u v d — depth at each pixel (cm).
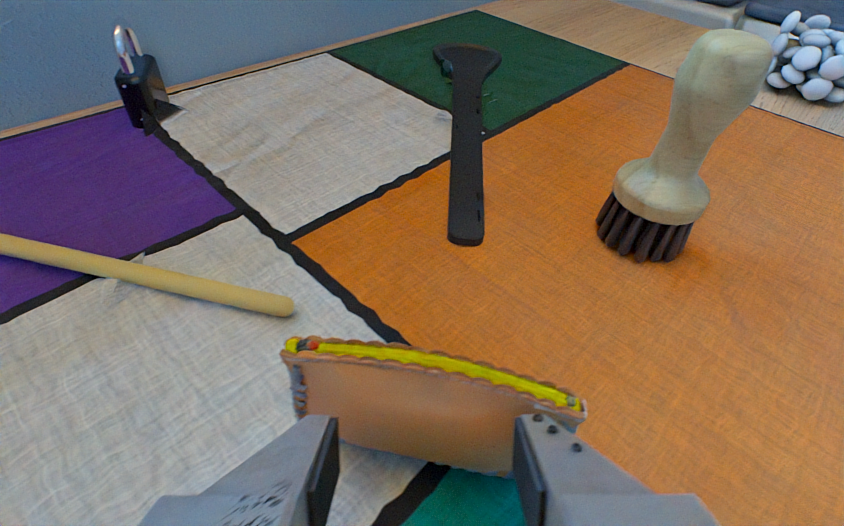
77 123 34.9
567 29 59.2
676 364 22.7
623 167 27.1
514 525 17.0
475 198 30.2
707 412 20.9
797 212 32.8
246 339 22.0
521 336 23.3
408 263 26.5
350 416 14.9
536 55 51.6
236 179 31.2
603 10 66.6
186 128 35.2
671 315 24.9
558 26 59.9
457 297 24.9
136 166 31.5
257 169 32.2
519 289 25.6
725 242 29.8
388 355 13.9
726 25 70.3
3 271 24.0
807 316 25.6
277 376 20.7
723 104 21.3
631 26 62.0
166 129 34.8
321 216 29.0
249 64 45.3
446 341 22.7
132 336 21.7
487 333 23.2
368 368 14.0
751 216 32.1
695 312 25.2
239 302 22.5
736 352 23.4
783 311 25.7
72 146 32.7
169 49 39.4
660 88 47.2
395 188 31.6
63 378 20.0
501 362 22.1
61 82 35.2
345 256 26.5
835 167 37.9
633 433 19.9
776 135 41.3
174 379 20.3
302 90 41.4
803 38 46.2
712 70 20.8
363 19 52.2
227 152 33.4
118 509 16.5
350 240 27.5
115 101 37.9
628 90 46.3
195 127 35.5
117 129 34.7
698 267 27.9
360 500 17.2
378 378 14.0
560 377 21.7
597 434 19.8
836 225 32.0
